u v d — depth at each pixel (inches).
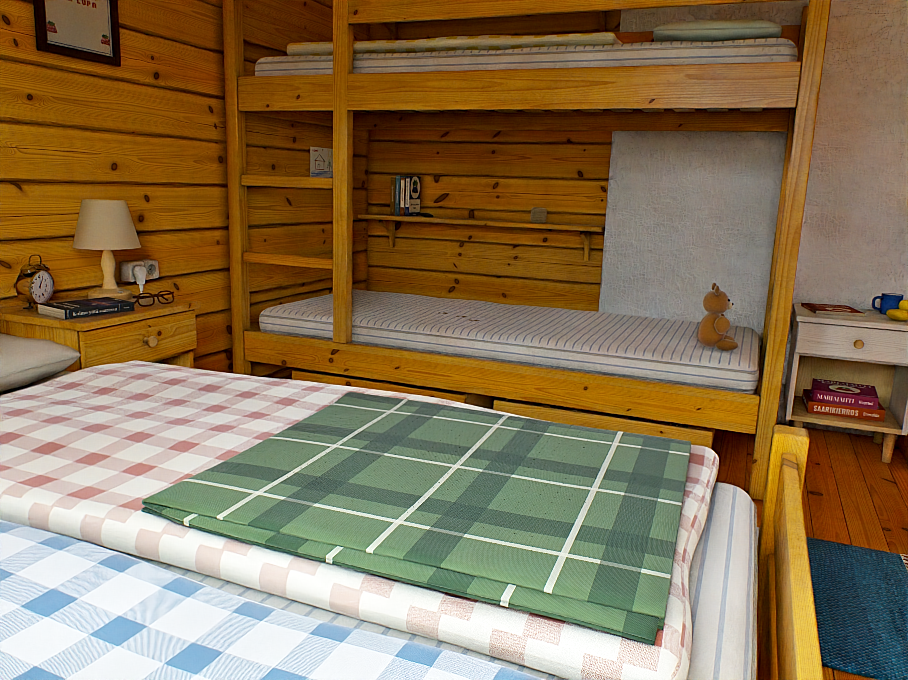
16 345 61.93
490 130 142.77
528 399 101.07
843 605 67.98
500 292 147.91
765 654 41.00
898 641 62.71
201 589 30.14
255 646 26.67
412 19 97.76
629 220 126.35
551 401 99.85
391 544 32.34
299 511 35.25
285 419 50.66
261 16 114.25
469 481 39.72
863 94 110.11
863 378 115.56
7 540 32.70
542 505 37.03
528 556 31.71
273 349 116.01
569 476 40.94
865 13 108.18
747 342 105.34
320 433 46.42
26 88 82.06
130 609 28.54
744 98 84.36
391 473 40.46
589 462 43.17
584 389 97.77
